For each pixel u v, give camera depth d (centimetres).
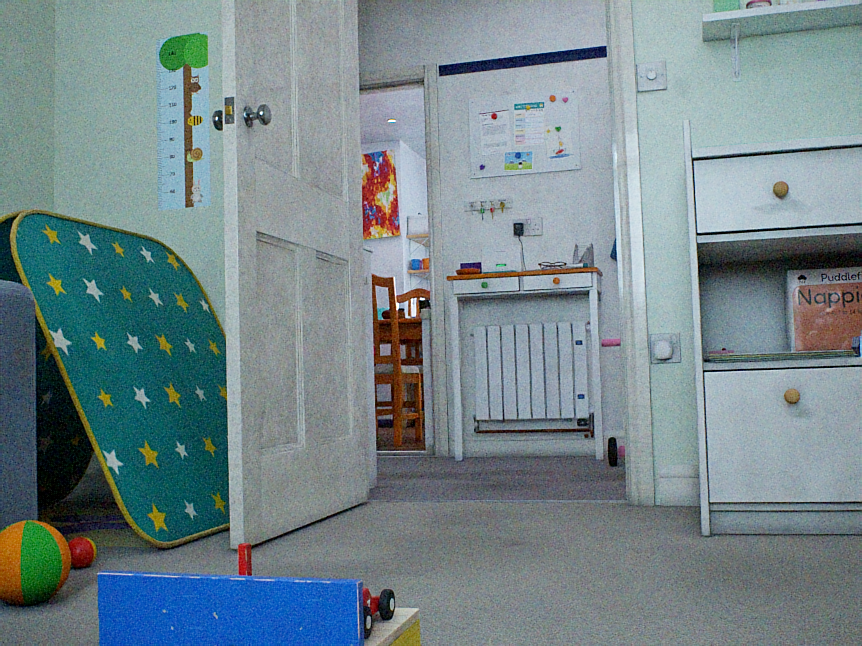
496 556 201.5
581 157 452.6
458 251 467.0
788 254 249.6
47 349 275.3
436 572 186.7
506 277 434.9
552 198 455.5
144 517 217.1
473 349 462.4
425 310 479.6
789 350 251.6
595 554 199.9
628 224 275.7
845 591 157.6
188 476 242.7
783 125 266.7
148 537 213.7
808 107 265.0
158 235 320.2
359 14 487.9
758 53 269.5
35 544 162.3
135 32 327.0
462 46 471.8
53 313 225.7
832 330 245.5
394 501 298.2
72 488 315.4
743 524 218.0
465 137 468.9
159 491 227.6
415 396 585.1
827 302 246.2
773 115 267.6
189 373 270.4
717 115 271.9
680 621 143.3
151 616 66.0
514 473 374.0
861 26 262.1
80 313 235.9
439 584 175.6
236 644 64.2
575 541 216.4
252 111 227.3
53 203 332.1
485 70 467.0
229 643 64.3
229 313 217.8
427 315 479.1
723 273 266.0
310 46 266.5
